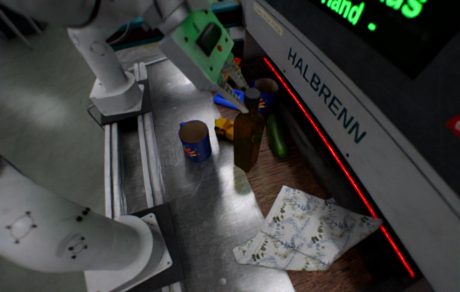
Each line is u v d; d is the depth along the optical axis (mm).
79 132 1736
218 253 451
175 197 524
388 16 239
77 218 201
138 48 915
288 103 718
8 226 167
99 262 243
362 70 309
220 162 584
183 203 515
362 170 381
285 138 631
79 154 1608
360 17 278
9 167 218
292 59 504
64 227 185
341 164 586
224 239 469
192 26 256
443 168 230
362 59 302
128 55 883
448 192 235
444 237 253
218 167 575
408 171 285
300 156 596
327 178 560
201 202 518
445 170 228
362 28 281
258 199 523
